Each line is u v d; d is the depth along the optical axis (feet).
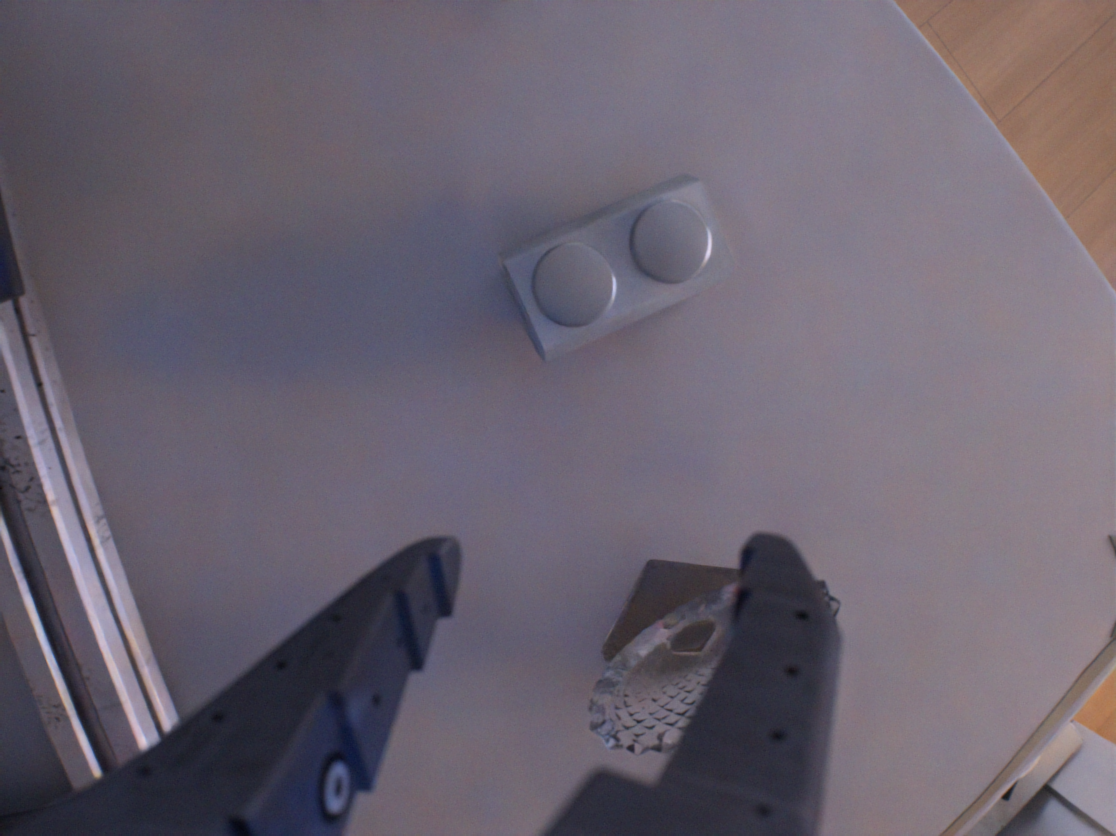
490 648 0.878
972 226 0.901
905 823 0.962
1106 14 3.842
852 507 0.912
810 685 0.267
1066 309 0.925
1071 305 0.926
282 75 0.801
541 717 0.891
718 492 0.892
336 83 0.808
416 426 0.848
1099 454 0.948
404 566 0.363
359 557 0.853
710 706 0.262
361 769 0.303
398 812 0.883
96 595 0.746
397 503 0.853
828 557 0.914
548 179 0.842
